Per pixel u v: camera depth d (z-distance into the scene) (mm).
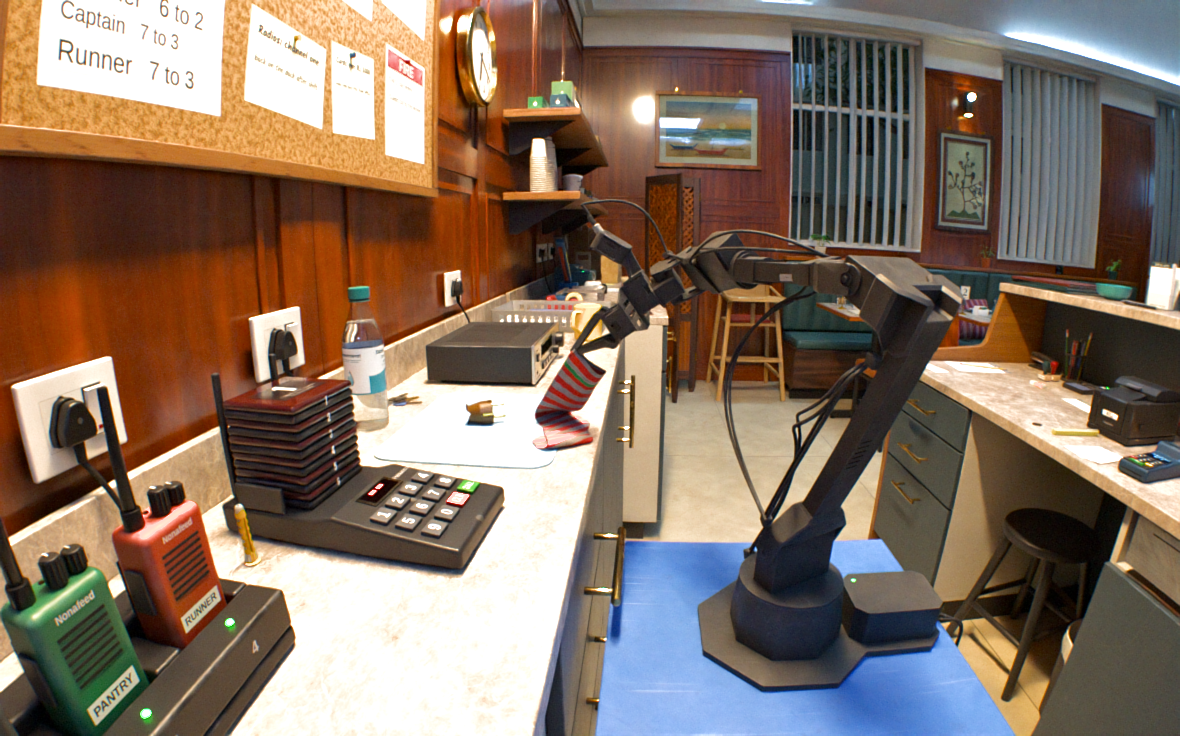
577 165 3277
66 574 199
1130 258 4156
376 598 417
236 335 631
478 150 1617
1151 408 963
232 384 625
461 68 1373
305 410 483
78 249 383
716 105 4160
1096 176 4054
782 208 4325
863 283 431
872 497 2503
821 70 16044
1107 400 1052
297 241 744
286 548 476
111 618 220
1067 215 4219
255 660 298
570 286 2460
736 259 620
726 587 702
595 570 792
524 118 1899
